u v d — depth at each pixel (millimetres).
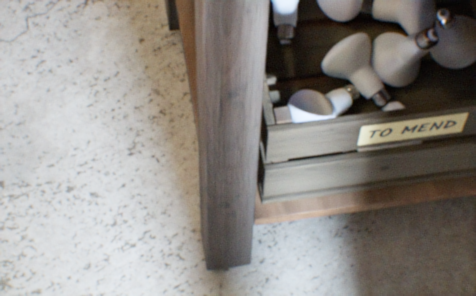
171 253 1589
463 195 1489
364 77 1502
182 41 1664
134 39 1768
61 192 1633
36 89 1719
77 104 1707
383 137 1344
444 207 1632
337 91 1494
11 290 1557
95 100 1711
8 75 1731
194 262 1583
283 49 1569
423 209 1630
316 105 1439
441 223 1619
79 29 1775
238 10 1040
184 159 1664
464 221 1621
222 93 1164
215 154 1278
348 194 1472
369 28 1589
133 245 1594
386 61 1505
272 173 1381
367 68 1505
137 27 1779
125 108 1705
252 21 1059
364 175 1427
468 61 1530
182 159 1664
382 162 1403
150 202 1628
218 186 1350
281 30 1555
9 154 1663
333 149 1351
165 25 1782
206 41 1076
